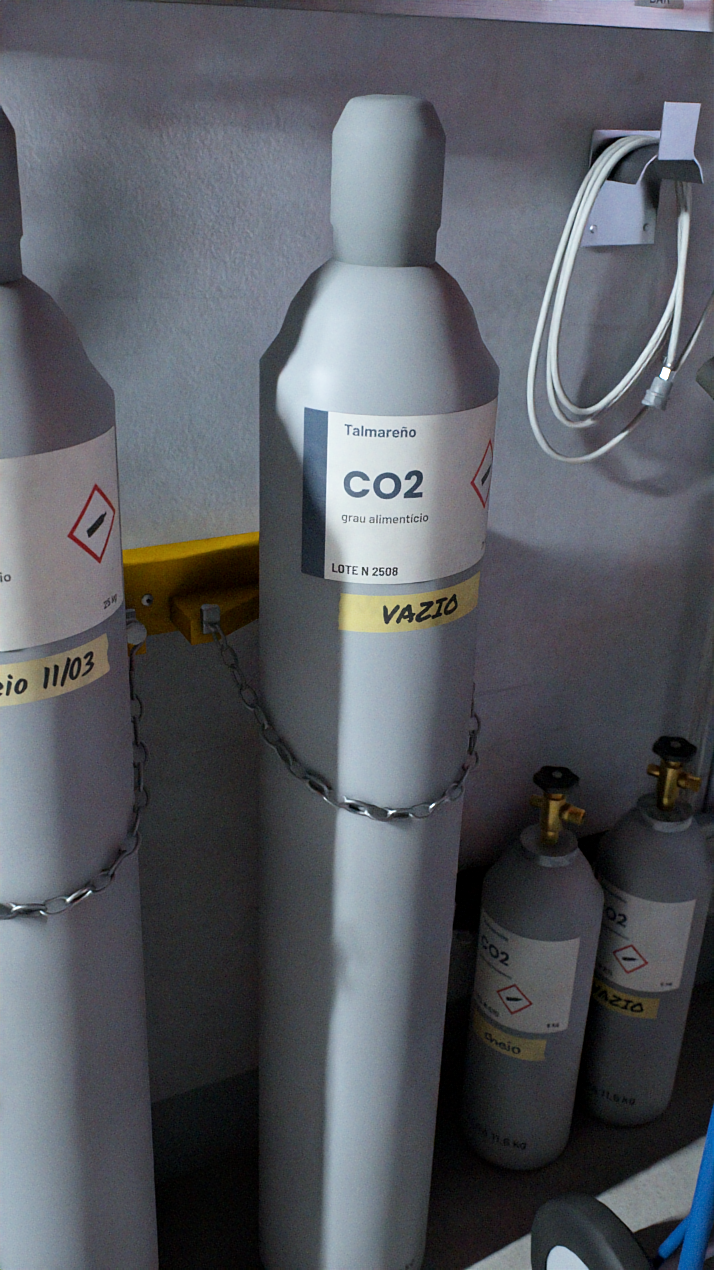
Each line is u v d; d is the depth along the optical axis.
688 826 1.716
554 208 1.419
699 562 1.762
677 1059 1.877
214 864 1.578
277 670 1.226
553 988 1.652
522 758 1.757
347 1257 1.528
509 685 1.688
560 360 1.508
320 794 1.237
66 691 1.027
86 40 1.123
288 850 1.301
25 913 1.090
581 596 1.683
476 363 1.106
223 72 1.190
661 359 1.539
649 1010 1.783
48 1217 1.258
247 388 1.334
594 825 1.888
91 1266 1.312
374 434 1.074
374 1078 1.404
